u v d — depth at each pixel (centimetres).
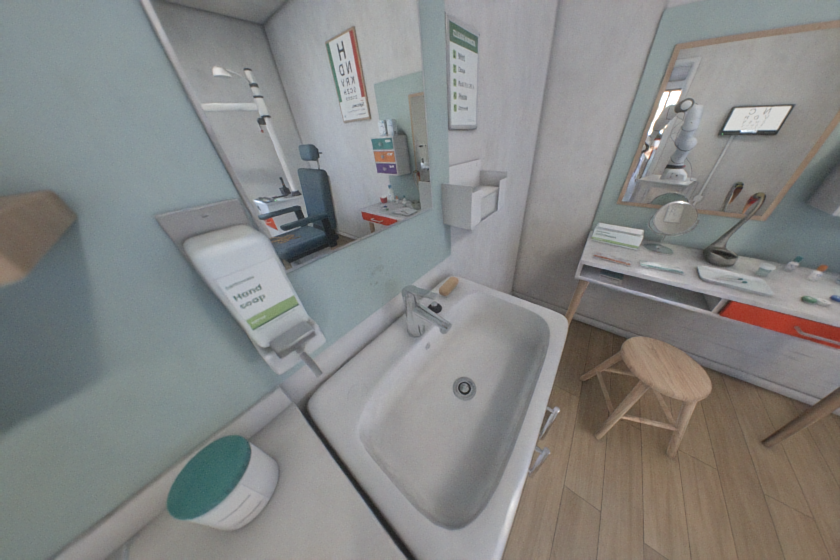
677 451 96.6
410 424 52.7
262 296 27.3
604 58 98.4
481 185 84.4
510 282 180.9
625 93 99.6
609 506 83.9
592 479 91.0
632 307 140.6
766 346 109.0
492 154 87.8
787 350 104.7
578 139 118.0
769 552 70.5
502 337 72.4
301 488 32.6
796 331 71.8
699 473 89.7
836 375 97.6
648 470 92.0
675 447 91.8
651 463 93.9
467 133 69.4
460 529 29.8
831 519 74.8
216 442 29.9
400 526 30.1
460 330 74.9
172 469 30.5
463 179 74.2
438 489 42.0
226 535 28.6
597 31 95.7
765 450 93.9
